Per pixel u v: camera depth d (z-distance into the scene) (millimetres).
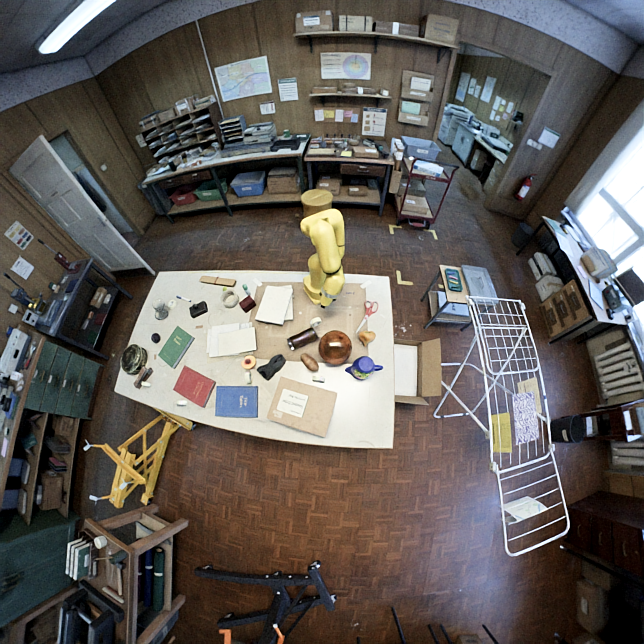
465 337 1770
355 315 1108
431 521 1080
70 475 1068
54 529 642
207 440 1498
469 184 3045
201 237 2625
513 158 1787
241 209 2836
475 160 3028
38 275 1227
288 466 1399
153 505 1152
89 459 1306
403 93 1510
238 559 999
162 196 2690
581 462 953
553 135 1250
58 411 1114
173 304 1195
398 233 2417
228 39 1079
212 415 908
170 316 1178
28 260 1082
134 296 2258
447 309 1687
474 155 3016
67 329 1665
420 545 988
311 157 1930
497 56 1679
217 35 1018
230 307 1165
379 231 2442
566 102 860
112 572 429
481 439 1336
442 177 1808
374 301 1125
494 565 736
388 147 2229
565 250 1339
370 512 1186
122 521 778
